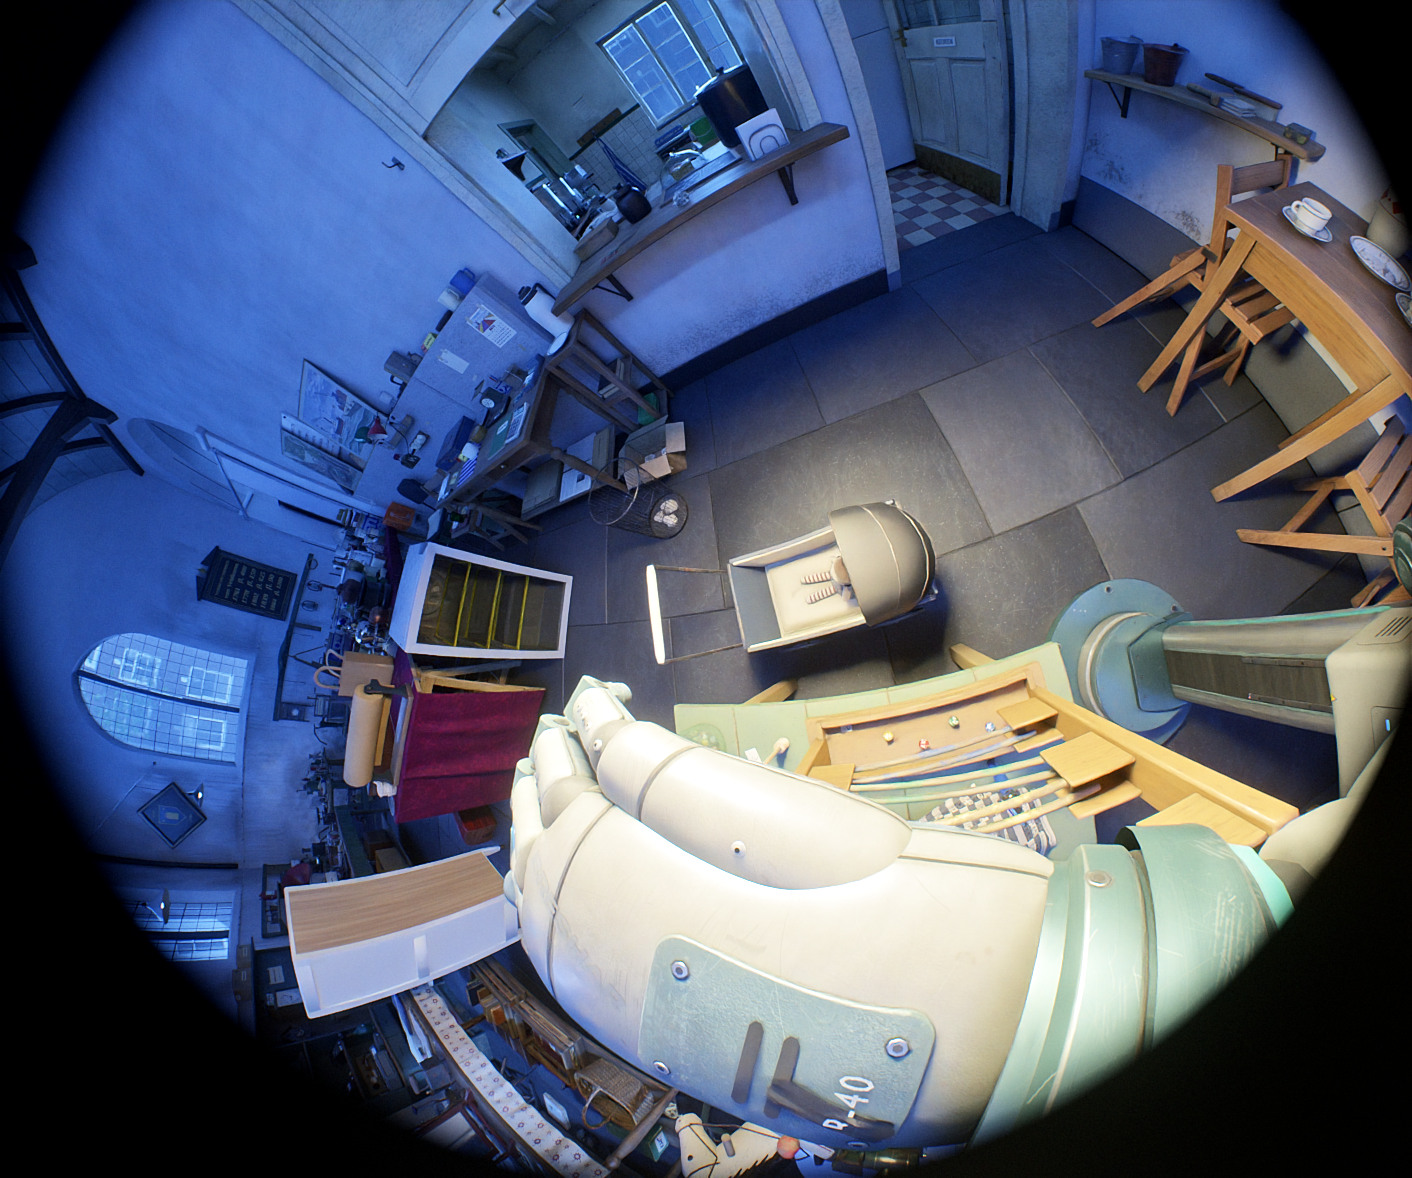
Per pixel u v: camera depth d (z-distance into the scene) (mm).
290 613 2856
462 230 941
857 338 1429
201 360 755
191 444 1836
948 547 895
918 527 618
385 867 987
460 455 1427
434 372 1381
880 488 1103
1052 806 104
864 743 362
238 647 1874
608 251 1126
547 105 2442
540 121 2585
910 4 698
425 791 807
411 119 527
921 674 775
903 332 1306
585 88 2373
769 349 1702
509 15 378
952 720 309
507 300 1198
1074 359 828
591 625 1536
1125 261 752
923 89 1138
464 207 869
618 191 1026
